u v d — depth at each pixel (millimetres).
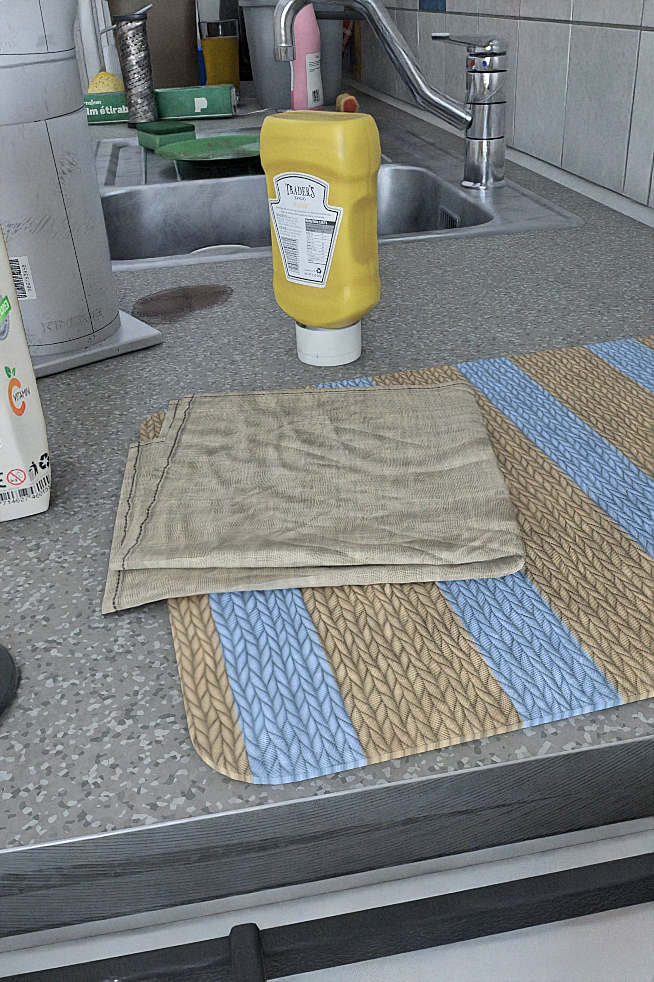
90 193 557
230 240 1133
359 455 436
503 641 317
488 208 894
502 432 459
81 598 358
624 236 786
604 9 848
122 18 1467
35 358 572
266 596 348
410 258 757
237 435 462
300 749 278
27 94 503
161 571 362
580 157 942
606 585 343
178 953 227
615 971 252
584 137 926
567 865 283
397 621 330
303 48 1451
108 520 410
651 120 794
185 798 267
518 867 284
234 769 272
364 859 282
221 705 297
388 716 288
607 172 888
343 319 532
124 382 552
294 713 292
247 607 342
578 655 309
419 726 284
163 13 1788
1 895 262
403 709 291
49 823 262
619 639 315
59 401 532
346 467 426
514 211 876
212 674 310
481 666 307
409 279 706
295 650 319
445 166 1095
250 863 274
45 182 528
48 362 564
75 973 223
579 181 957
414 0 1443
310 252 522
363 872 286
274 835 269
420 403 487
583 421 465
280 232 532
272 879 279
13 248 540
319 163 488
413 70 905
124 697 307
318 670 309
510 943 261
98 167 1220
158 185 1089
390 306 651
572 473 419
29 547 393
